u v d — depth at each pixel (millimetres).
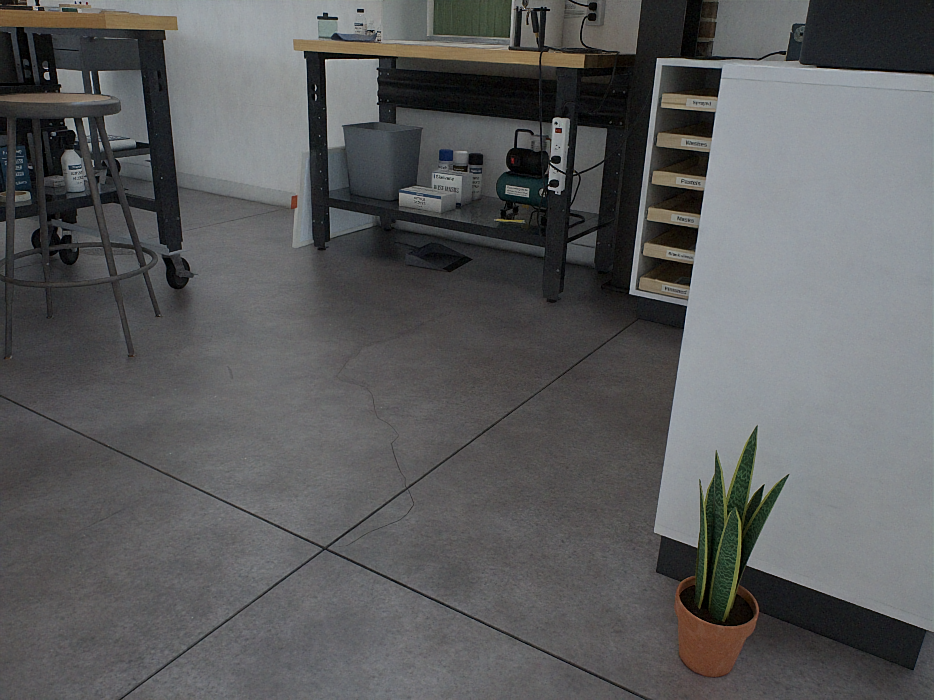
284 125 4256
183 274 2983
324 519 1653
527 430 2056
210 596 1419
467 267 3440
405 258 3427
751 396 1302
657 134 2656
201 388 2217
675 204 2927
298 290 3059
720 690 1258
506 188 3255
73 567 1479
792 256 1201
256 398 2171
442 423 2075
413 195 3332
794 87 1131
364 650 1311
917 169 1079
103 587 1430
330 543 1580
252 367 2364
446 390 2265
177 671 1253
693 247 2833
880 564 1268
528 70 3407
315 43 3231
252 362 2399
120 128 5012
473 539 1608
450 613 1402
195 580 1458
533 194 3198
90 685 1219
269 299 2948
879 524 1250
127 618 1359
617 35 3158
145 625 1345
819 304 1201
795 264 1202
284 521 1641
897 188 1099
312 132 3426
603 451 1967
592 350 2592
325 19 3279
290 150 4286
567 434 2044
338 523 1642
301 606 1404
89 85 4236
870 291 1157
